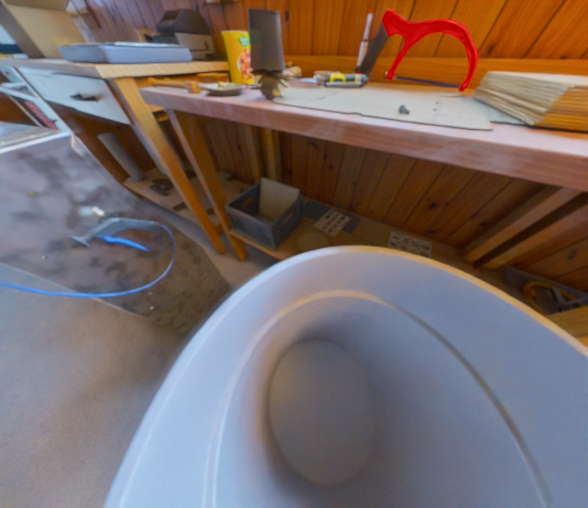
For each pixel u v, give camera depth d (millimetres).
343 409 660
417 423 441
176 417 175
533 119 226
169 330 854
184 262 613
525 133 214
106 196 364
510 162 196
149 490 145
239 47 466
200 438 219
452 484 321
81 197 329
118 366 755
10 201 259
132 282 458
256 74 309
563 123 213
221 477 236
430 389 399
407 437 466
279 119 305
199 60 690
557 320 369
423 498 356
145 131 577
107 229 360
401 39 514
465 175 649
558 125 216
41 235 295
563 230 553
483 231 744
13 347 799
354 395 688
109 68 455
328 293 396
